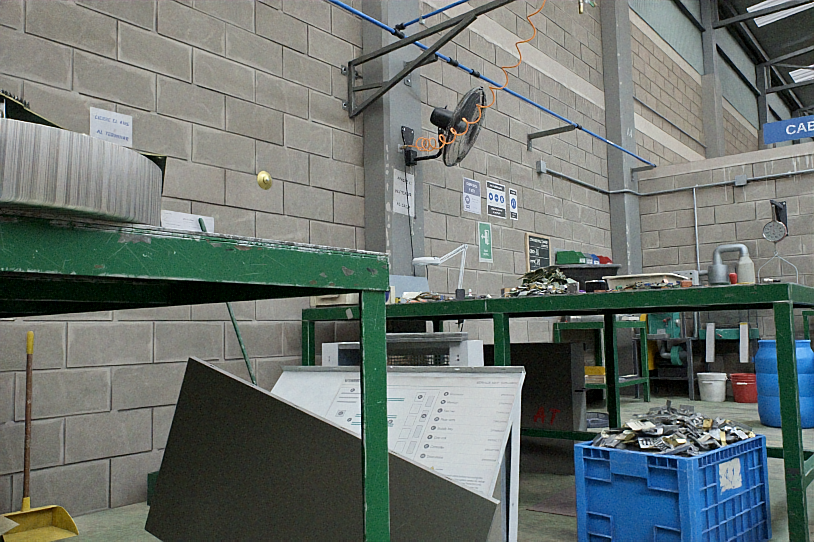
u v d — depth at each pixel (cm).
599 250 736.0
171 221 330.3
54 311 163.9
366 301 95.3
